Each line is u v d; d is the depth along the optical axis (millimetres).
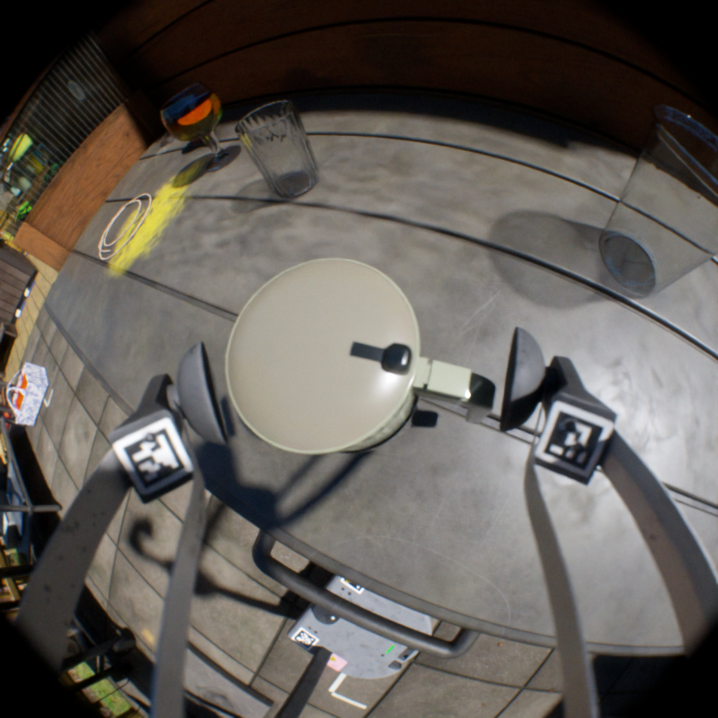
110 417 1067
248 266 278
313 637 548
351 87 424
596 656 457
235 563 789
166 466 67
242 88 462
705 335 164
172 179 392
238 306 266
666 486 147
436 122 298
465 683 540
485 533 174
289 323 101
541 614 145
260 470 217
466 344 214
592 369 188
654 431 162
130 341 292
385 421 92
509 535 170
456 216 248
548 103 292
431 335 221
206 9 236
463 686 536
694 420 151
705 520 122
